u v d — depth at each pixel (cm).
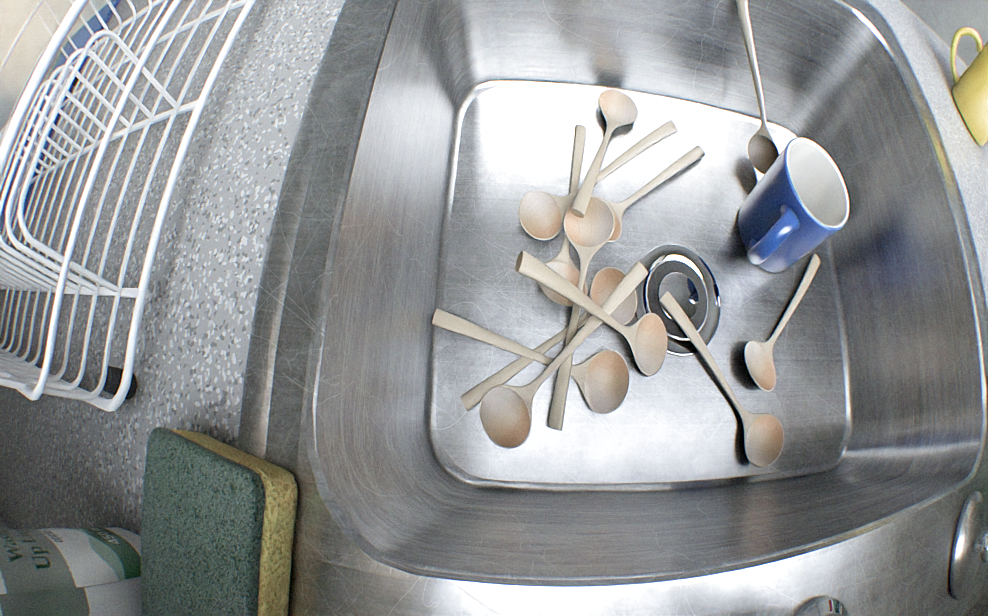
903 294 23.2
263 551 11.1
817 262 32.8
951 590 9.8
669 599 12.5
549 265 33.2
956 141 18.8
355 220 18.2
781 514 18.1
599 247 31.7
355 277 18.5
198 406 14.9
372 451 19.8
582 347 32.4
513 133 37.7
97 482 13.8
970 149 18.7
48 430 14.4
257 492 10.9
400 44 21.9
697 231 34.7
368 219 19.7
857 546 12.1
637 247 34.4
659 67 35.3
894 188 23.7
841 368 30.9
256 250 16.7
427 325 31.2
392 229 23.1
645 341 32.1
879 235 26.3
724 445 30.0
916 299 21.5
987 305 14.3
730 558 13.2
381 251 21.6
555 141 37.3
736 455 29.7
